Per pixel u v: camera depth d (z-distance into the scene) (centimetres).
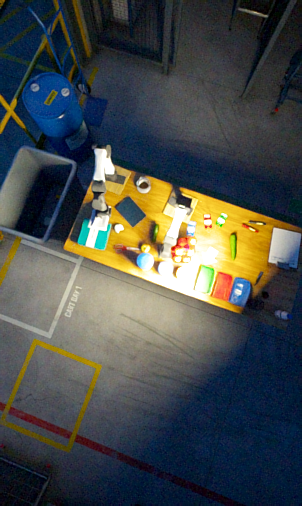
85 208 165.7
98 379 228.8
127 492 213.8
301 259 158.7
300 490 212.7
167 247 134.4
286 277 156.9
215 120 270.0
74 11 235.6
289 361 229.6
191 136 267.3
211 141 266.1
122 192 167.2
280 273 157.4
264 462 216.4
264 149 264.0
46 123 197.5
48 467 211.3
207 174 260.1
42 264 246.6
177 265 158.9
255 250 159.9
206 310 237.7
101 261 159.8
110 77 280.1
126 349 232.8
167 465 216.8
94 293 241.4
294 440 219.0
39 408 225.3
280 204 254.0
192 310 237.9
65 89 195.1
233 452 217.9
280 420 221.7
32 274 245.1
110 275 244.1
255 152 263.5
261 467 215.8
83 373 229.7
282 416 222.2
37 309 239.5
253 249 160.0
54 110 193.1
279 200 254.7
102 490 214.3
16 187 197.3
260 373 228.1
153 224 163.4
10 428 222.9
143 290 241.4
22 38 425.4
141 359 231.2
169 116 271.4
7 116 207.3
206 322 235.9
